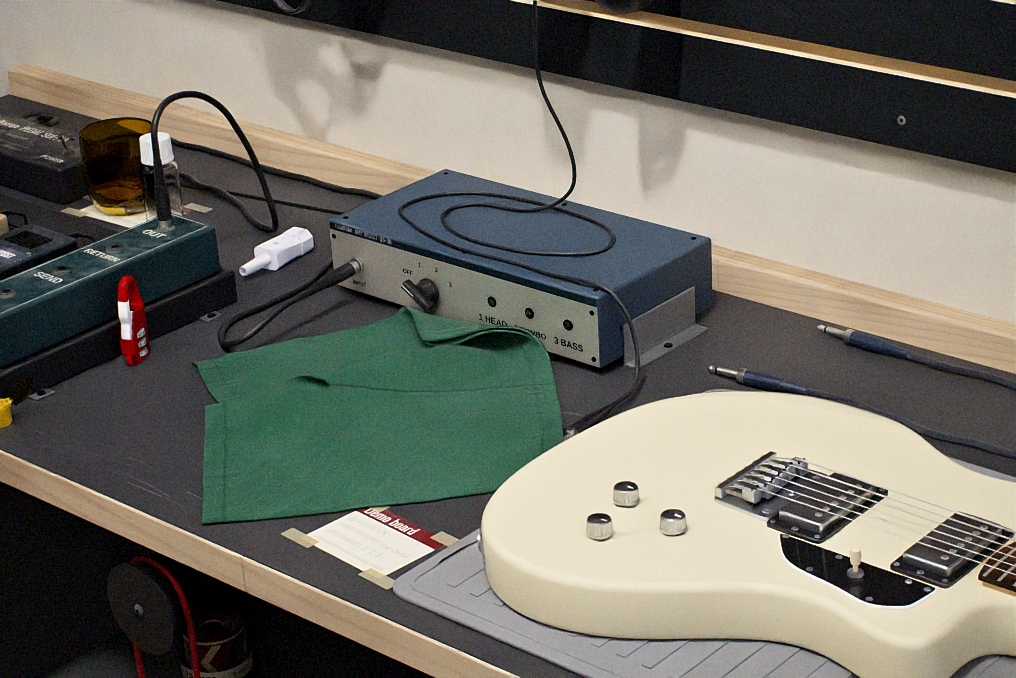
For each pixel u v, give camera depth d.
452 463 1.767
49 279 1.953
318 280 2.125
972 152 1.831
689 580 1.500
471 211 2.062
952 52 1.810
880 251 1.953
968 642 1.458
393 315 2.020
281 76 2.402
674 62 2.007
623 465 1.653
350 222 2.054
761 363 1.908
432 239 2.005
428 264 1.994
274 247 2.148
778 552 1.527
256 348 1.982
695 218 2.081
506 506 1.607
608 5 1.911
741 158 2.019
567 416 1.838
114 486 1.770
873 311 1.943
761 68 1.944
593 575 1.513
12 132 2.441
